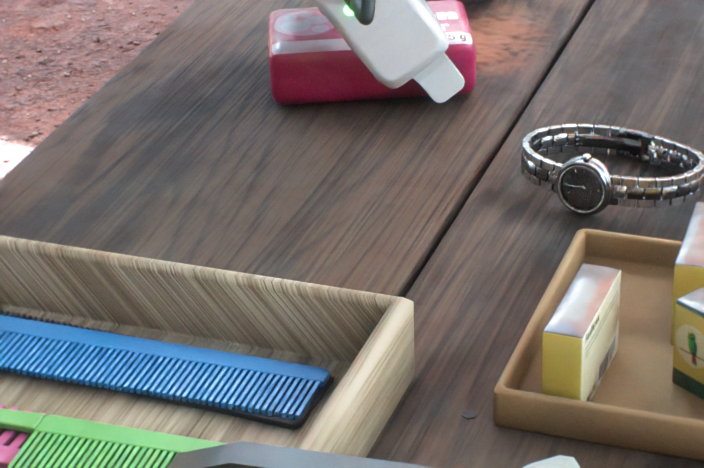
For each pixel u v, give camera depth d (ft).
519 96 3.165
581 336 2.278
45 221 2.848
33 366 2.435
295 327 2.455
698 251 2.439
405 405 2.400
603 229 2.769
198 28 3.455
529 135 2.914
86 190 2.929
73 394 2.410
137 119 3.138
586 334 2.287
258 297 2.453
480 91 3.187
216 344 2.500
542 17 3.446
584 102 3.135
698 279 2.415
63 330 2.505
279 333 2.468
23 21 9.518
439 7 3.232
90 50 9.178
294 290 2.433
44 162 3.015
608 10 3.461
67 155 3.034
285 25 3.190
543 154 2.952
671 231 2.758
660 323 2.521
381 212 2.837
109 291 2.530
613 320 2.410
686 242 2.461
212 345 2.499
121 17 9.524
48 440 2.299
